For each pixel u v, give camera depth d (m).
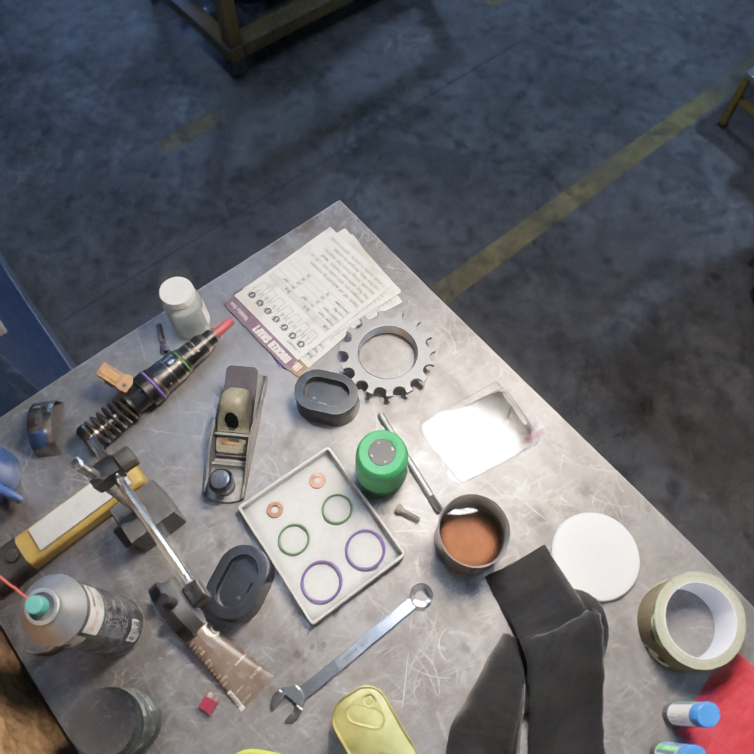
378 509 0.801
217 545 0.781
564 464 0.827
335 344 0.896
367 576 0.764
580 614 0.734
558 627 0.728
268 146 2.242
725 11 2.611
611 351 1.912
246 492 0.809
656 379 1.875
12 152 2.233
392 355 0.892
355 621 0.746
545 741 0.684
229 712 0.704
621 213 2.129
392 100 2.339
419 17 2.534
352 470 0.821
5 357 0.930
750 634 0.739
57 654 0.725
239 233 2.085
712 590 0.722
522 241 2.080
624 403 1.842
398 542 0.784
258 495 0.792
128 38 2.485
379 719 0.632
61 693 0.707
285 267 0.947
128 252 2.050
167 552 0.596
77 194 2.148
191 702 0.708
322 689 0.715
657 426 1.813
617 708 0.708
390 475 0.736
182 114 2.306
